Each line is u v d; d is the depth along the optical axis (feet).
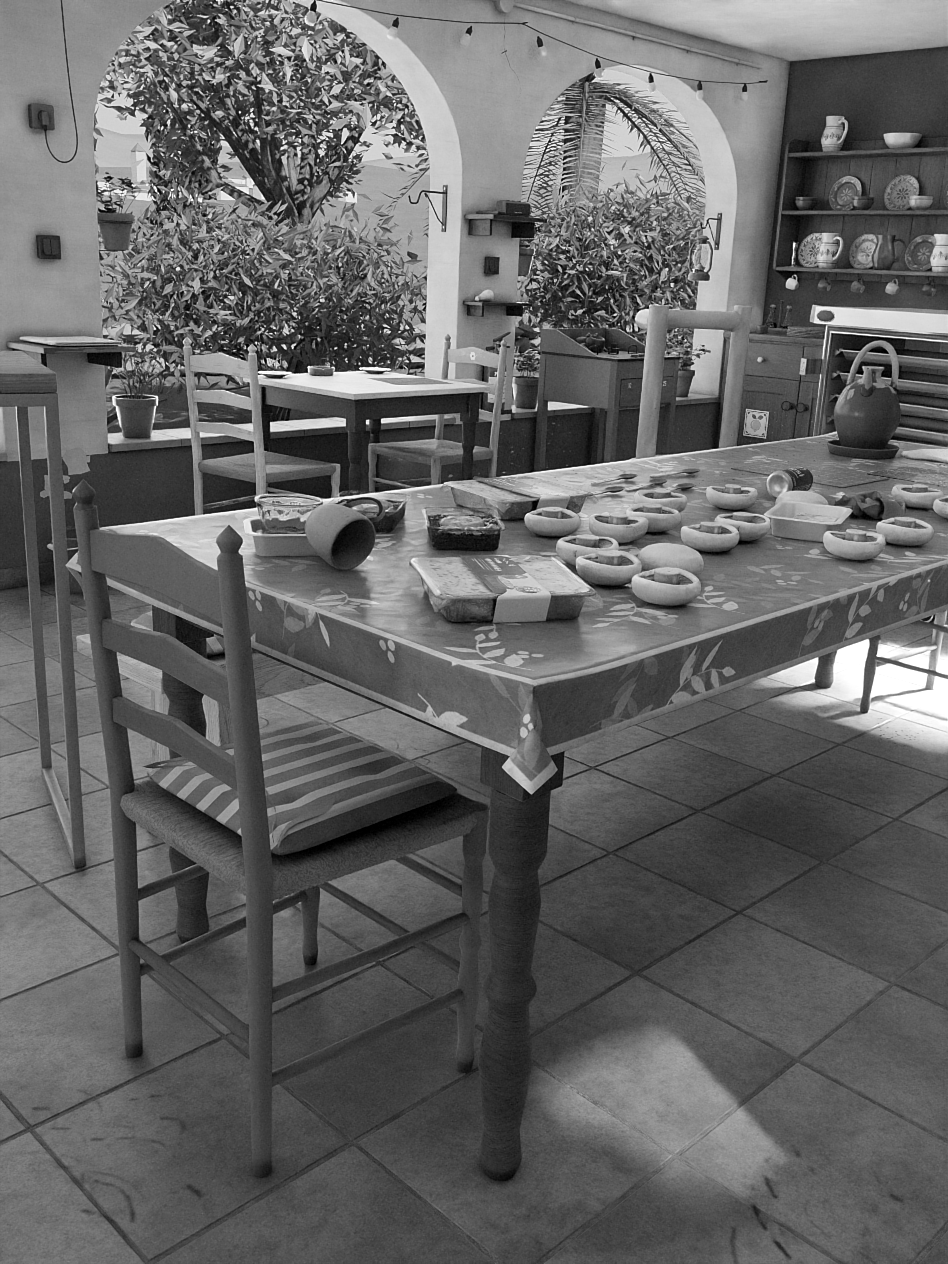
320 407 14.913
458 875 8.116
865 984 7.055
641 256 33.348
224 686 4.765
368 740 10.338
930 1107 6.026
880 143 21.908
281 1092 5.938
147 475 15.403
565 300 35.474
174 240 27.342
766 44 21.333
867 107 22.009
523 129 18.542
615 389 18.845
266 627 5.538
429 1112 5.842
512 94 18.218
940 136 21.173
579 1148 5.644
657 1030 6.546
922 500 8.125
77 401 14.510
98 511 15.042
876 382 10.412
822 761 10.291
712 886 8.111
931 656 12.131
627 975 7.045
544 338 19.682
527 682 4.330
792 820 9.149
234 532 4.483
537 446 20.217
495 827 4.919
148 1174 5.375
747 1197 5.387
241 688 4.652
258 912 4.985
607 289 34.961
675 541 6.933
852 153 21.626
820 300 23.329
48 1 13.197
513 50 18.029
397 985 6.856
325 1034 6.396
